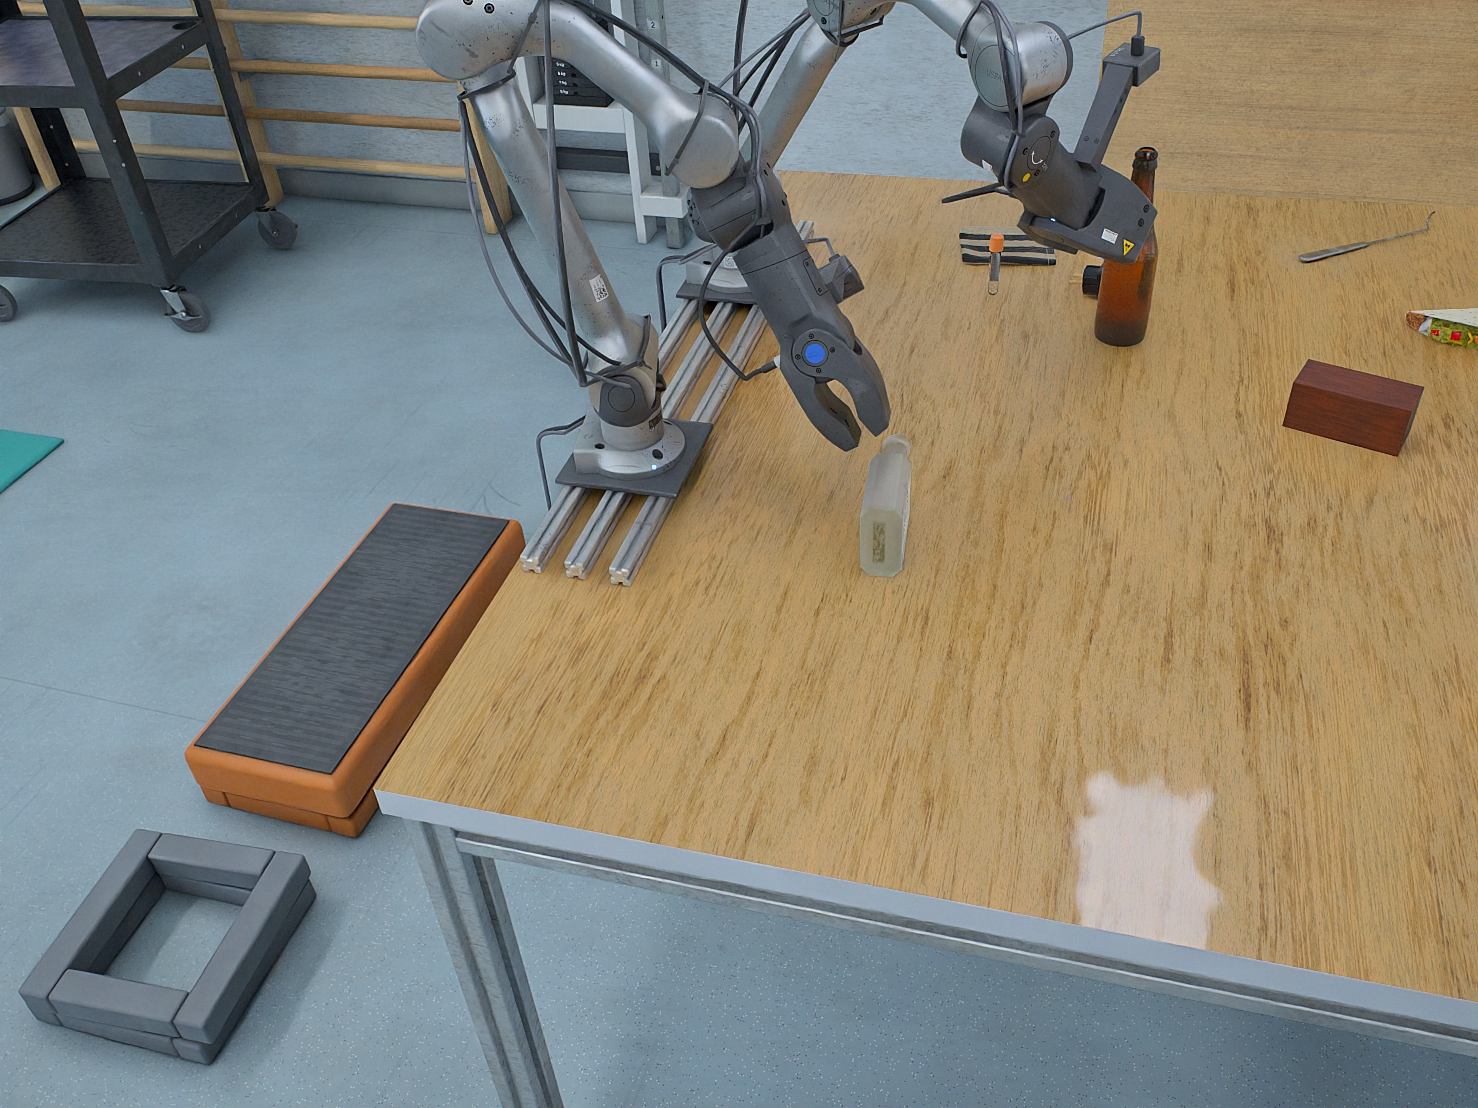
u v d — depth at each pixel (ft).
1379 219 5.678
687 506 4.322
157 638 8.334
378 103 12.946
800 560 4.063
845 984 6.085
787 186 6.334
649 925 6.405
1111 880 3.059
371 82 12.820
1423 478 4.205
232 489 9.616
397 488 9.500
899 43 11.008
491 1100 5.736
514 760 3.471
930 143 11.472
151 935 6.533
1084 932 2.979
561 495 4.299
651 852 3.253
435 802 3.379
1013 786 3.300
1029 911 3.005
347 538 9.056
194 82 13.465
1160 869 3.075
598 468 4.336
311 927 6.514
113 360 11.286
